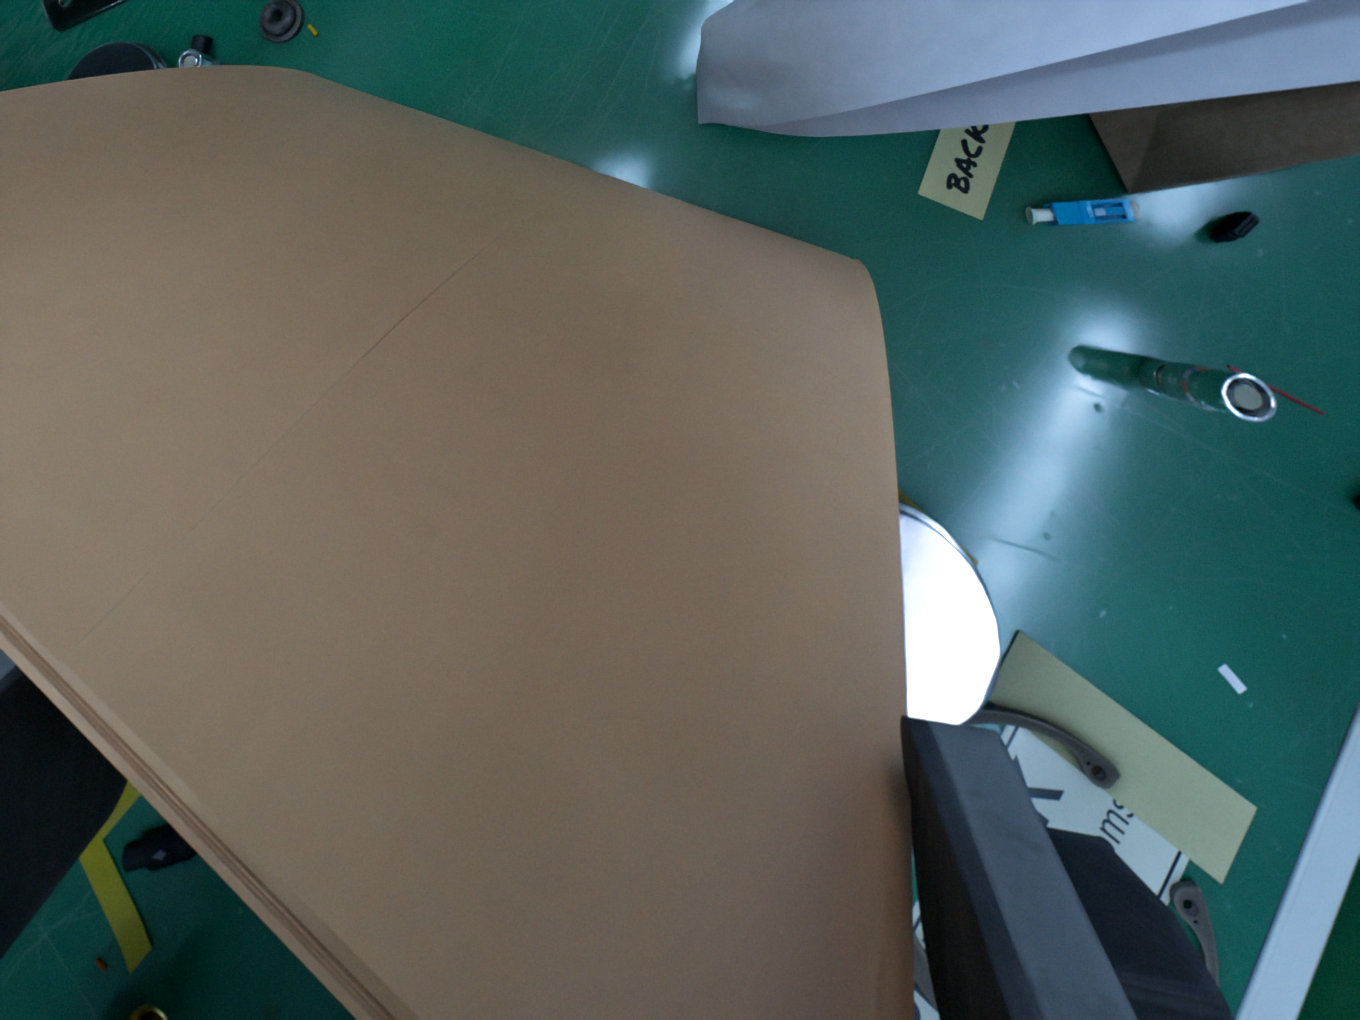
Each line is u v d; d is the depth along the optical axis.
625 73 0.354
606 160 0.344
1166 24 0.137
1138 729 0.243
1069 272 0.286
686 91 0.344
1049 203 0.294
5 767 0.071
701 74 0.327
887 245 0.304
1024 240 0.292
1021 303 0.286
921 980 0.236
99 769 0.081
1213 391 0.231
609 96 0.352
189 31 0.426
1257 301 0.269
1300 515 0.249
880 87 0.214
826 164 0.319
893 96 0.207
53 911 0.309
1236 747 0.237
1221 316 0.270
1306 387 0.258
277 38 0.405
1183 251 0.278
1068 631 0.255
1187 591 0.250
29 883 0.072
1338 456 0.251
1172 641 0.248
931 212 0.303
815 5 0.246
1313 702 0.235
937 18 0.199
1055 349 0.279
